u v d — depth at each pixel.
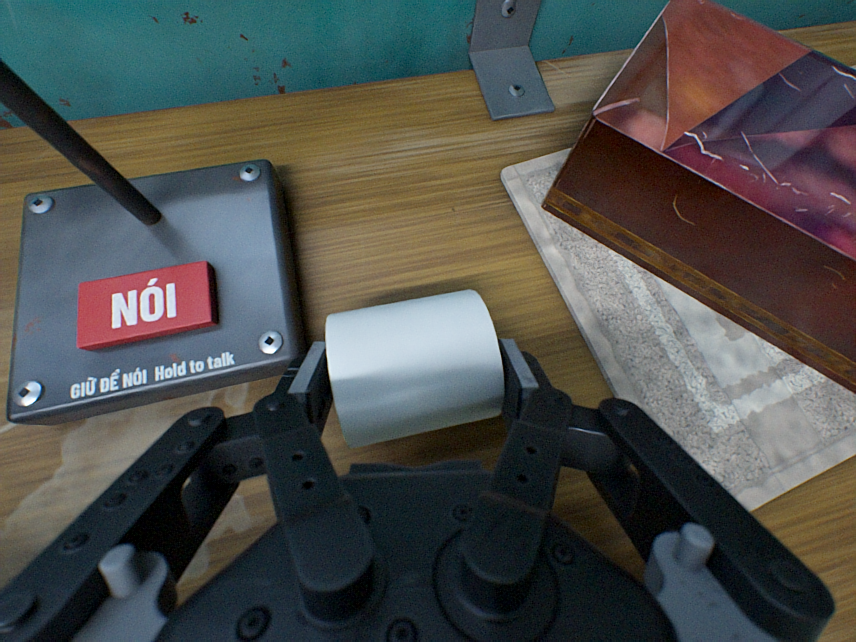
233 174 0.186
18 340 0.155
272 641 0.058
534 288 0.201
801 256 0.149
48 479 0.160
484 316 0.139
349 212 0.208
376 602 0.062
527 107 0.235
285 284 0.171
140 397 0.155
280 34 0.214
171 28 0.199
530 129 0.234
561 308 0.198
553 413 0.108
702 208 0.157
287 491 0.076
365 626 0.060
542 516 0.069
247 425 0.110
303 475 0.080
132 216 0.175
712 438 0.177
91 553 0.070
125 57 0.206
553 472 0.081
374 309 0.147
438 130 0.229
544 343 0.192
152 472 0.087
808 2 0.279
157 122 0.219
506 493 0.076
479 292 0.198
